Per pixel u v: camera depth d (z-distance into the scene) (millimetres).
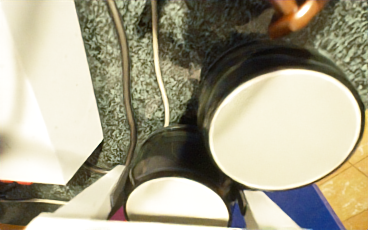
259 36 137
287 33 82
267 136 98
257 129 96
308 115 91
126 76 155
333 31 131
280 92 88
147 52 150
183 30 140
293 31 79
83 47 141
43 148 117
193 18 136
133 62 155
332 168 104
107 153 201
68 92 127
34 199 222
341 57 138
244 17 133
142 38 146
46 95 110
